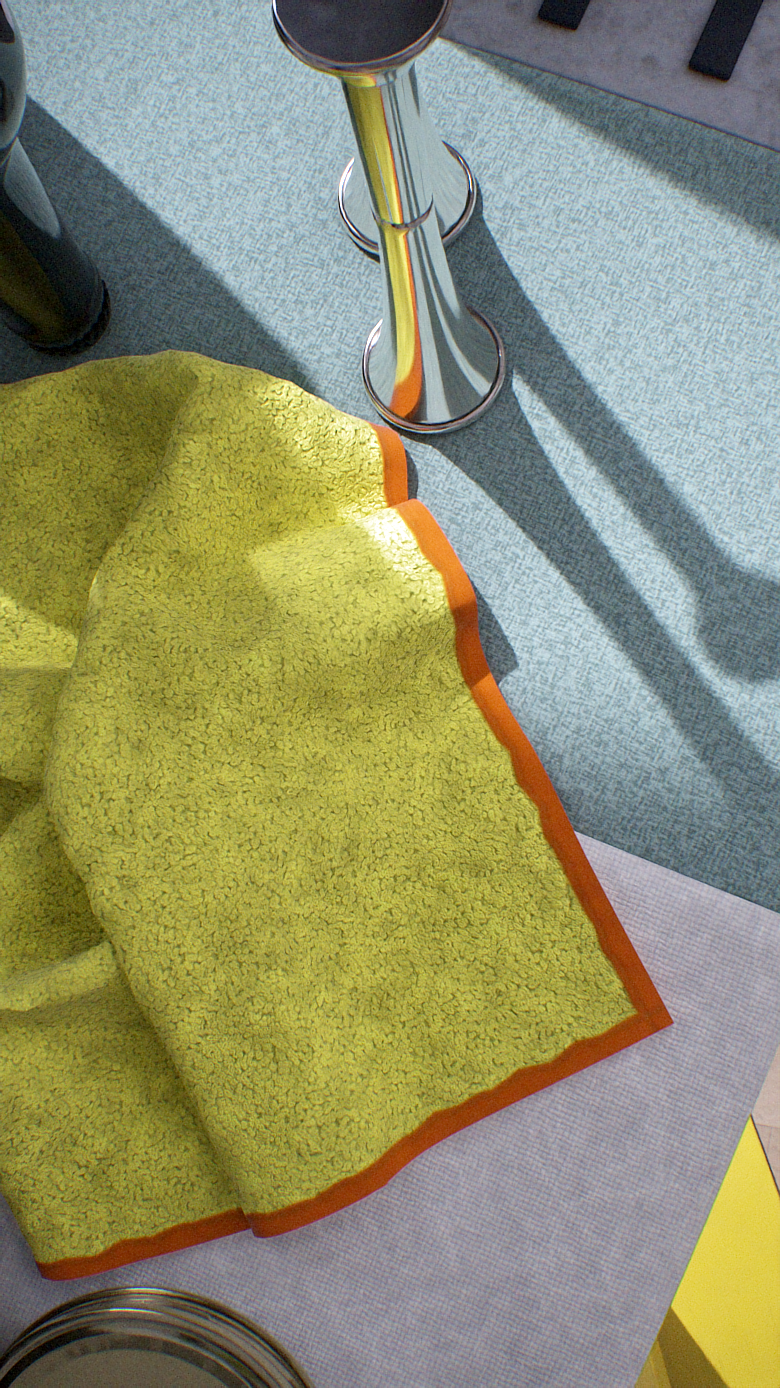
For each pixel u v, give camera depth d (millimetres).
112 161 328
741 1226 1092
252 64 328
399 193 217
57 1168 276
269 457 291
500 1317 275
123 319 321
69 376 310
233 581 291
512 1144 280
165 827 265
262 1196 272
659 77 345
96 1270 282
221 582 292
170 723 273
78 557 306
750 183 306
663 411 301
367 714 289
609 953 281
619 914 284
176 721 273
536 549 299
